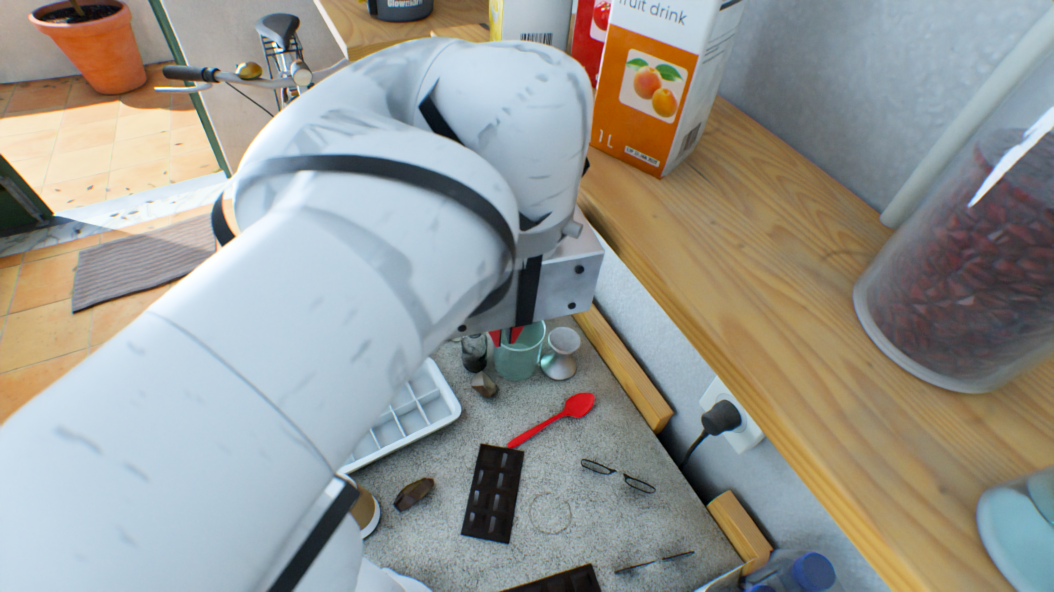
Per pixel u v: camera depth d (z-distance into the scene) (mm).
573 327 851
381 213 159
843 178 389
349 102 208
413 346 165
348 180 164
